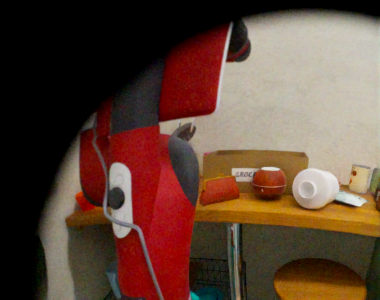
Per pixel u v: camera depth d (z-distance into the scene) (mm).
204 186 612
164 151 291
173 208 312
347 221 644
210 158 673
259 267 1278
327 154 955
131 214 266
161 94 215
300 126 879
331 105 823
